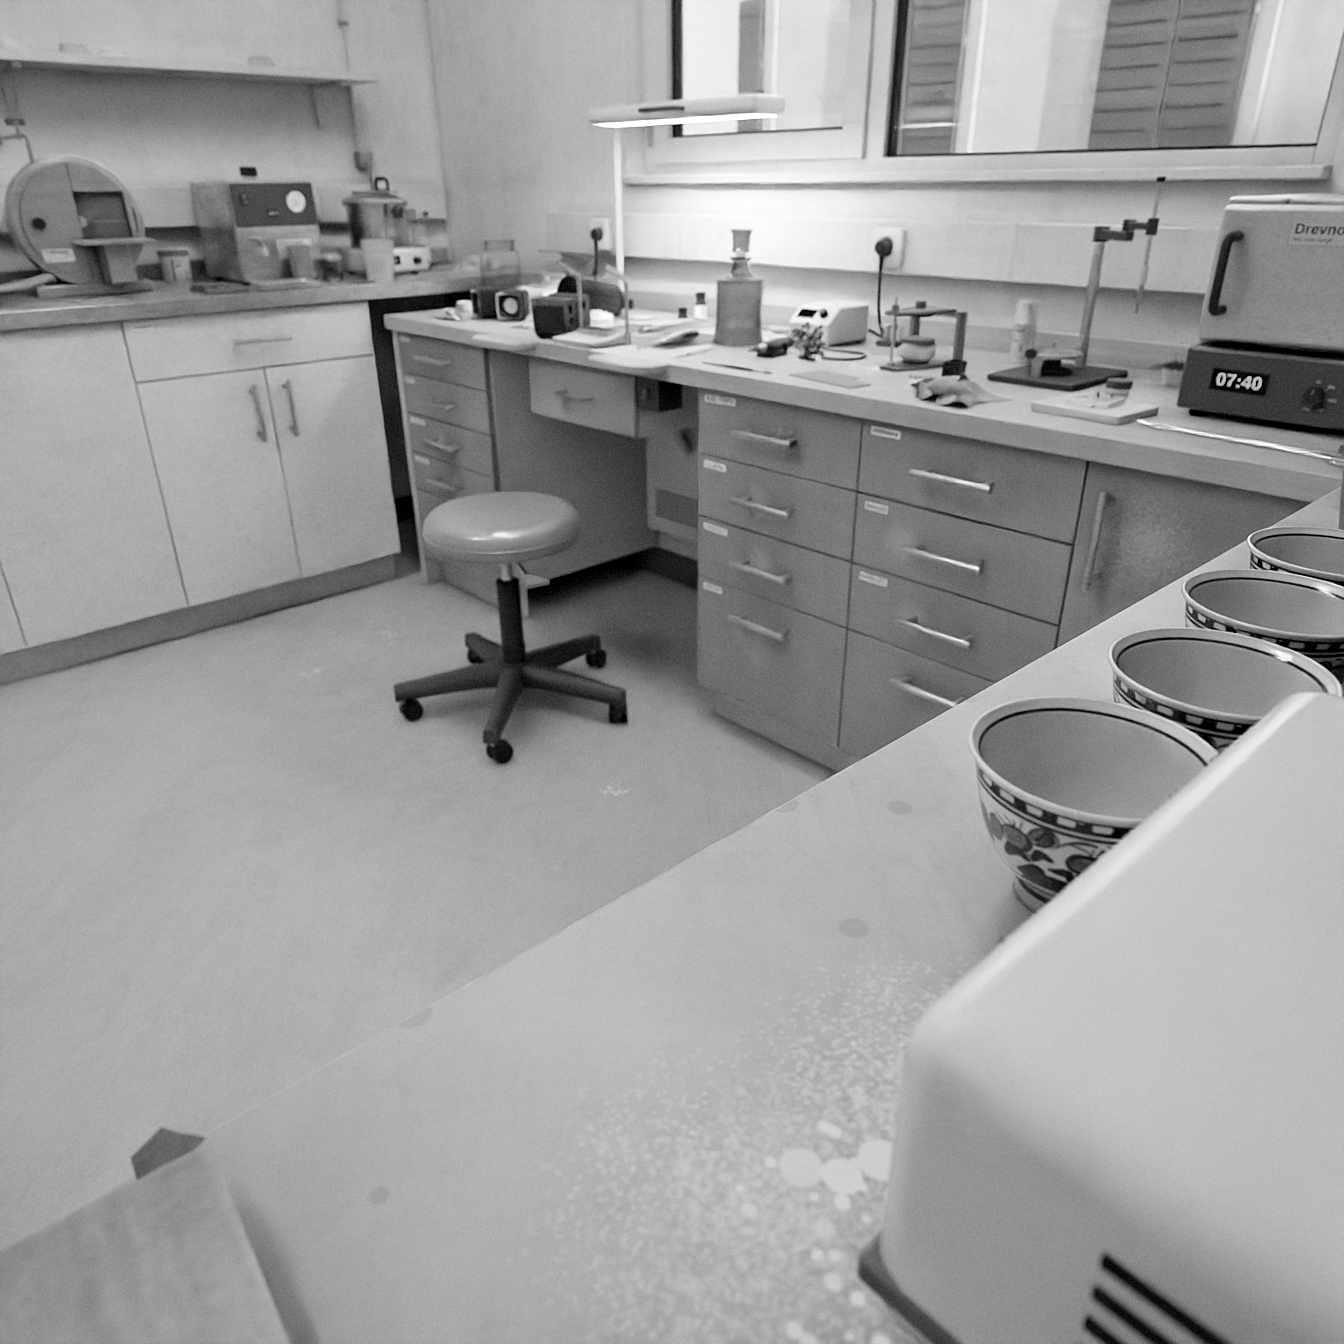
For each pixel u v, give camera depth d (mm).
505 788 2137
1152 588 1487
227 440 2729
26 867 1902
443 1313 254
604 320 2627
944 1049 200
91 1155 1336
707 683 2326
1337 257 1361
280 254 2880
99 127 2807
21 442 2408
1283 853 251
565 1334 250
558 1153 296
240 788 2145
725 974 362
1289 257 1402
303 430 2861
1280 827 261
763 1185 286
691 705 2468
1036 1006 205
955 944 376
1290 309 1420
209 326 2607
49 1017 1558
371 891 1830
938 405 1663
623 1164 293
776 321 2594
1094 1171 178
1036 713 408
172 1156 275
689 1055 329
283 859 1918
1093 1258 183
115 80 2798
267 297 2662
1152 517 1455
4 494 2419
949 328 2240
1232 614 544
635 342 2327
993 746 399
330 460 2944
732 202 2608
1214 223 1813
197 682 2604
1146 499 1453
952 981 358
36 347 2368
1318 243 1371
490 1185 287
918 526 1760
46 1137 1362
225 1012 1565
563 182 3064
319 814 2054
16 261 2777
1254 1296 161
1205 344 1545
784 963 367
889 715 1943
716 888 406
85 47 2640
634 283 2969
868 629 1917
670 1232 274
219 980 1628
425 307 3628
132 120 2854
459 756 2258
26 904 1804
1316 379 1425
